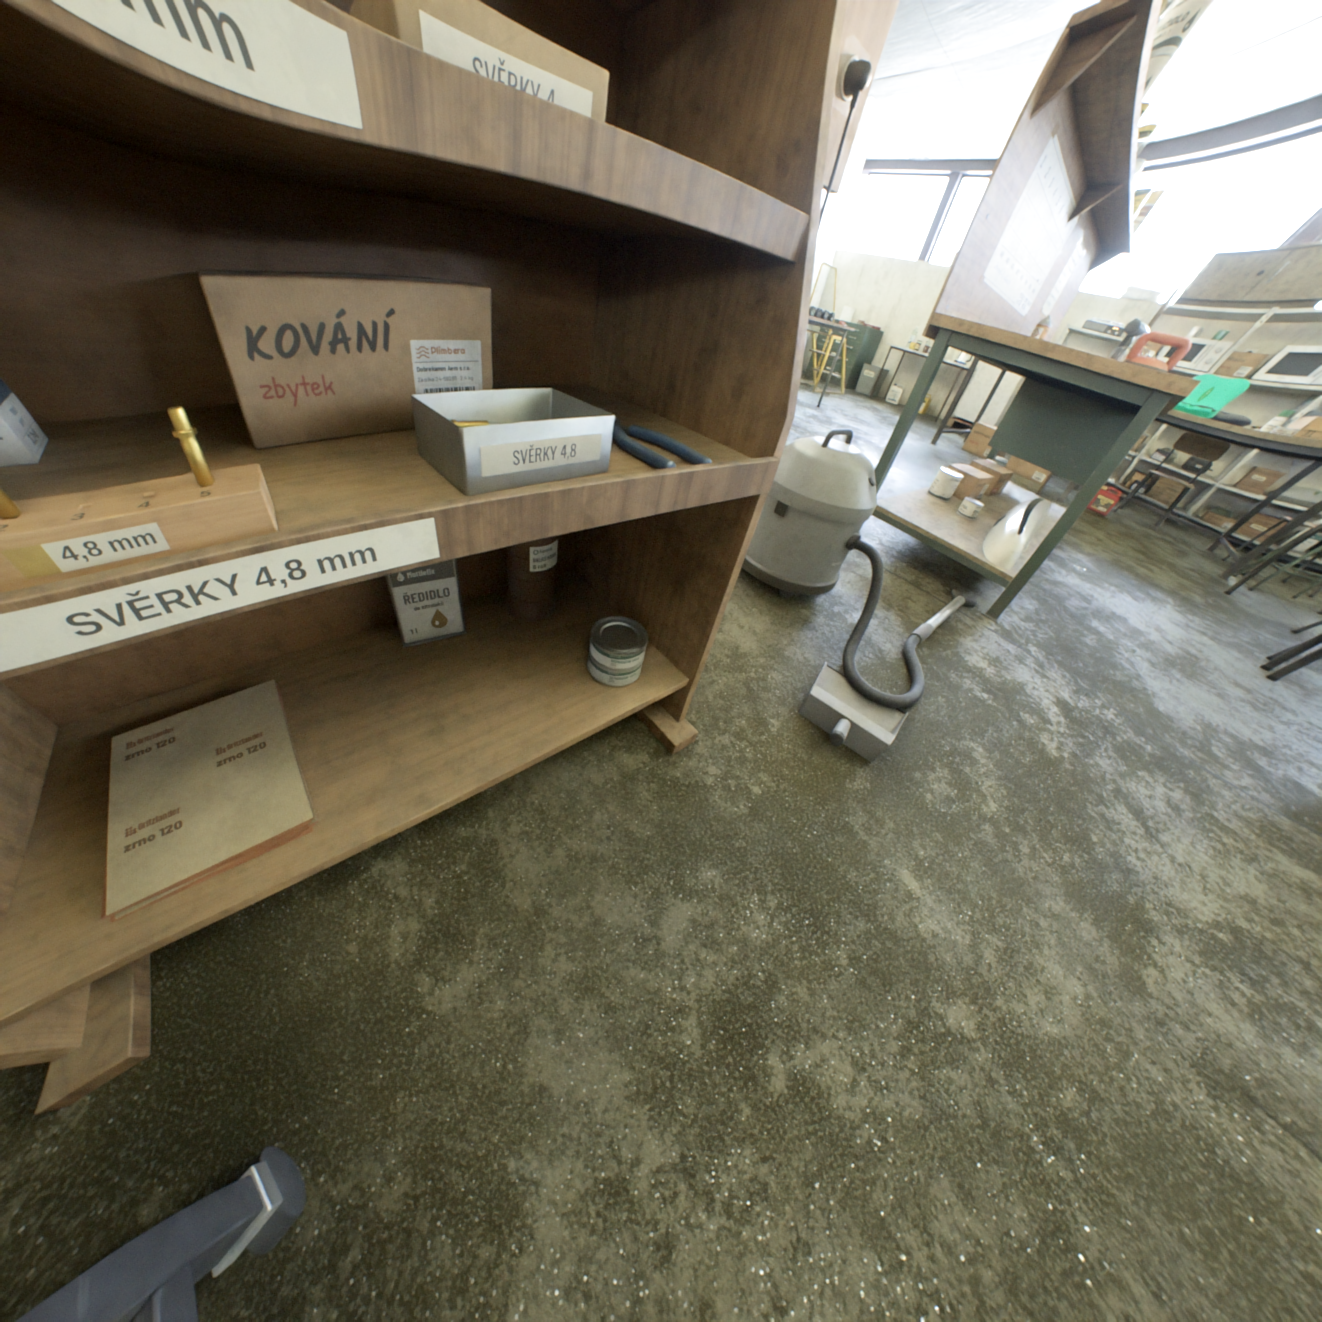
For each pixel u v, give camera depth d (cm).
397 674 69.8
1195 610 202.1
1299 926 71.6
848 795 83.2
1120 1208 42.1
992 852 76.9
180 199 33.5
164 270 35.5
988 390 500.7
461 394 38.2
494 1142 40.9
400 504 31.4
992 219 114.6
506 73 22.4
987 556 147.1
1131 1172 44.2
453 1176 38.3
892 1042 52.5
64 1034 37.0
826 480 108.9
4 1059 33.2
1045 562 206.7
